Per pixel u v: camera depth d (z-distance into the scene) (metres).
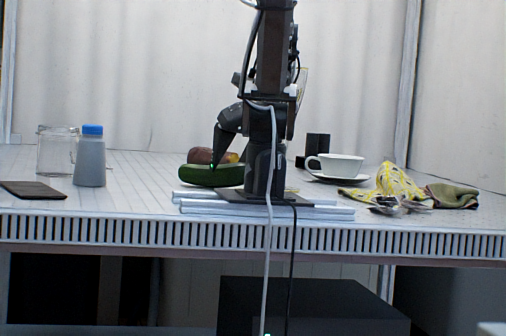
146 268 3.354
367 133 2.572
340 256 1.419
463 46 2.271
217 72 2.451
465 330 2.908
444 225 1.452
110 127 2.411
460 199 1.712
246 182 1.426
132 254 1.347
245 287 2.053
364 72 2.544
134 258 3.341
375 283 2.956
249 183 1.419
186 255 1.365
